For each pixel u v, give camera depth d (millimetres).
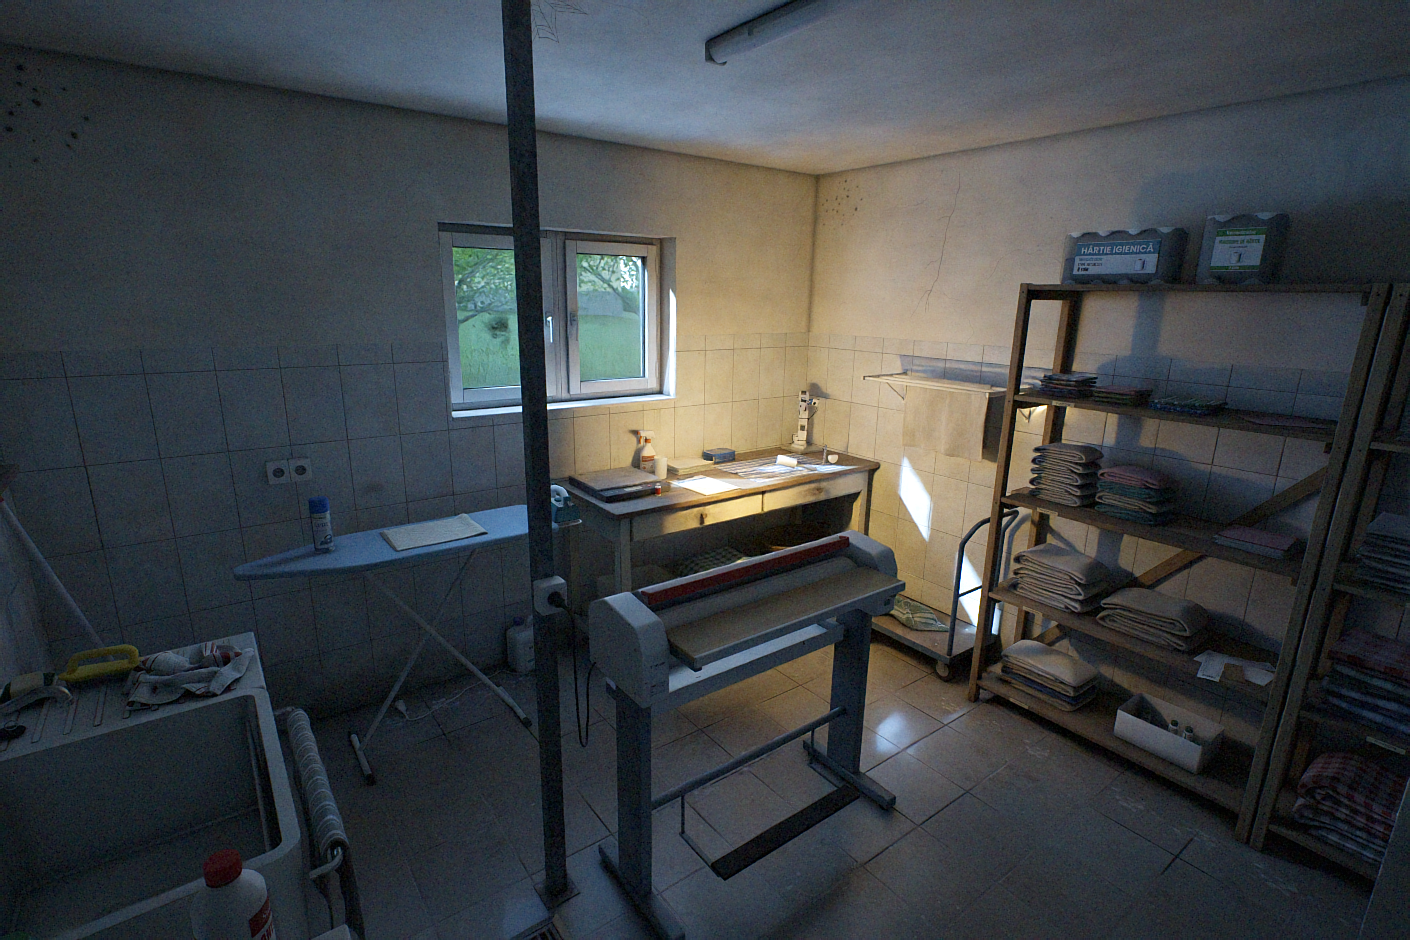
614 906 2100
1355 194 2229
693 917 2068
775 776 2680
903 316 3684
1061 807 2543
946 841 2374
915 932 2032
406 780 2623
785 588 2190
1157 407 2506
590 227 3256
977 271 3311
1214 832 2436
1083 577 2801
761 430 4190
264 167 2469
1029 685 3045
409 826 2399
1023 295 2738
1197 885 2213
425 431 3000
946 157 3359
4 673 1886
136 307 2340
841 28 1810
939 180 3405
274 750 1441
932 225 3471
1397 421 2188
